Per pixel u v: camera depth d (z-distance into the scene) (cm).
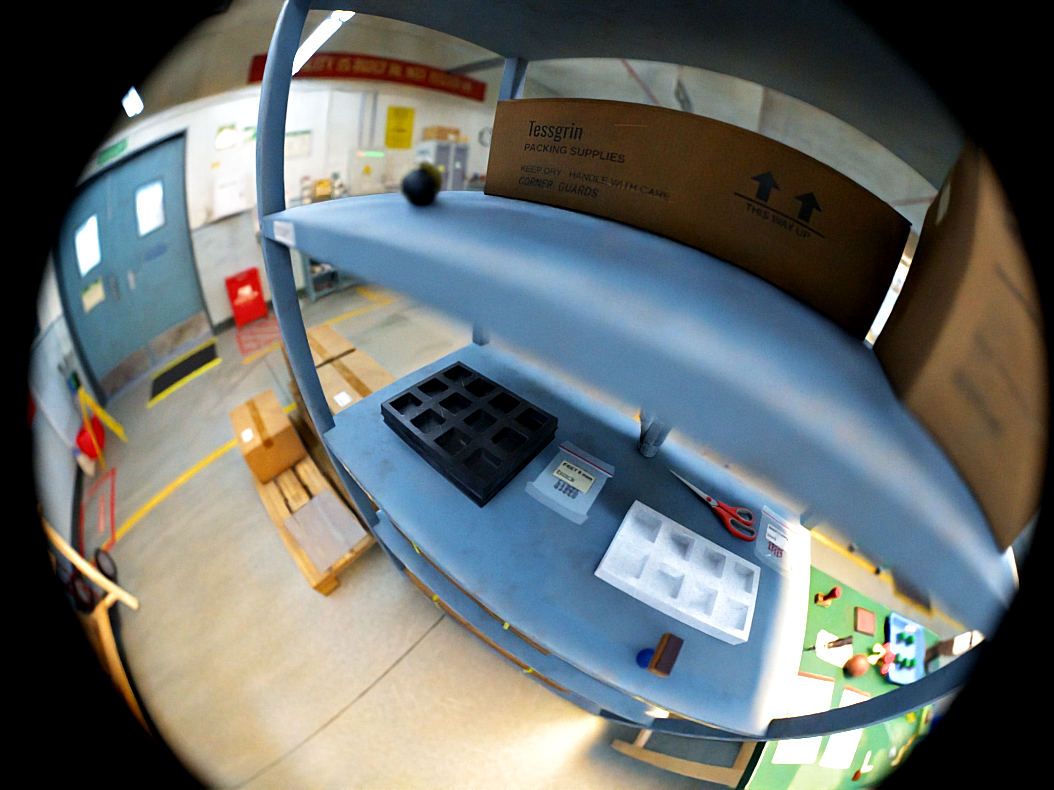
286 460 110.0
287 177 185.3
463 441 48.3
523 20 19.7
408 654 79.4
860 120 11.7
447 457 43.0
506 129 34.6
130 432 86.7
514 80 36.5
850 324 22.7
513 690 76.3
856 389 7.4
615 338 7.2
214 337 195.2
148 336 125.2
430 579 63.9
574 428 59.0
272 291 28.8
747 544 42.5
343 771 33.1
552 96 387.4
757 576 34.7
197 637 43.1
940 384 5.8
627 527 40.4
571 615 32.3
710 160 24.1
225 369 166.4
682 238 31.1
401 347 225.7
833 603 40.7
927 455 5.2
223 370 165.0
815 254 22.3
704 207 27.6
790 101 142.8
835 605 40.2
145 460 83.2
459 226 13.0
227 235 163.4
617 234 20.7
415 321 261.8
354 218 14.4
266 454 98.9
